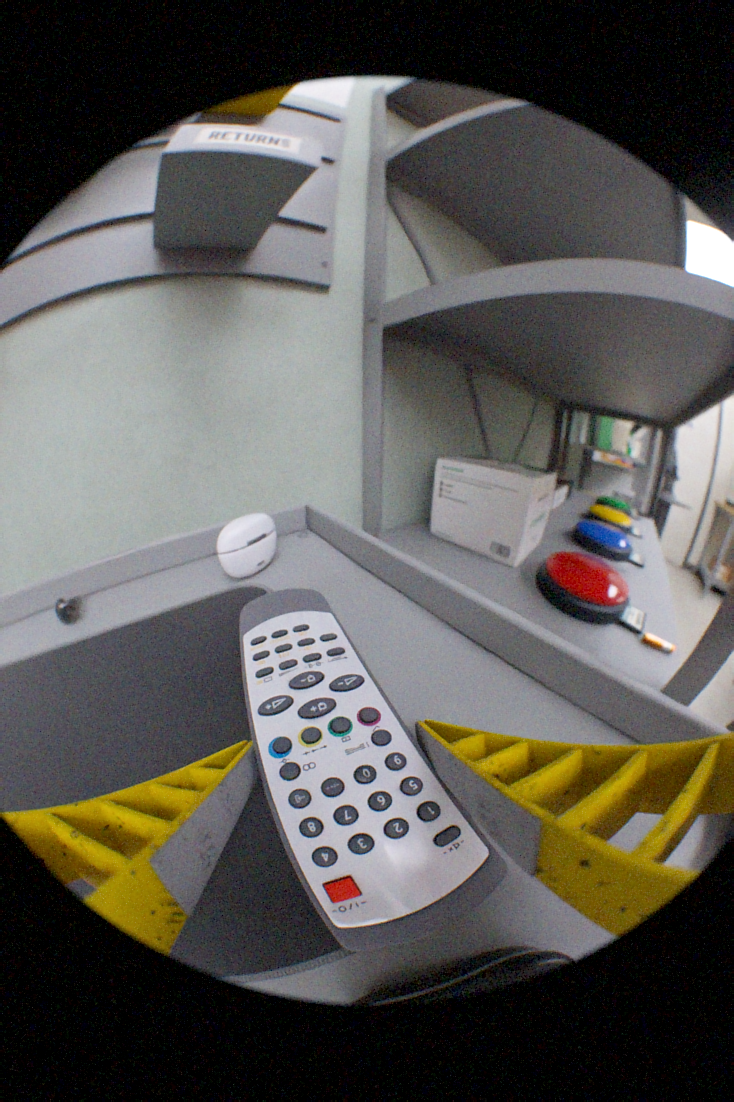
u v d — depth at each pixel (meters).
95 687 0.084
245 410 0.236
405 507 0.442
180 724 0.085
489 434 0.536
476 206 0.210
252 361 0.218
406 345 0.324
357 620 0.167
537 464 0.799
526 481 0.278
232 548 0.182
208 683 0.109
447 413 0.427
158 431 0.187
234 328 0.191
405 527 0.439
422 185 0.176
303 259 0.183
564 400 0.720
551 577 0.258
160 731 0.078
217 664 0.121
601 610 0.206
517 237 0.272
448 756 0.057
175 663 0.116
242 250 0.143
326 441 0.310
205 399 0.206
